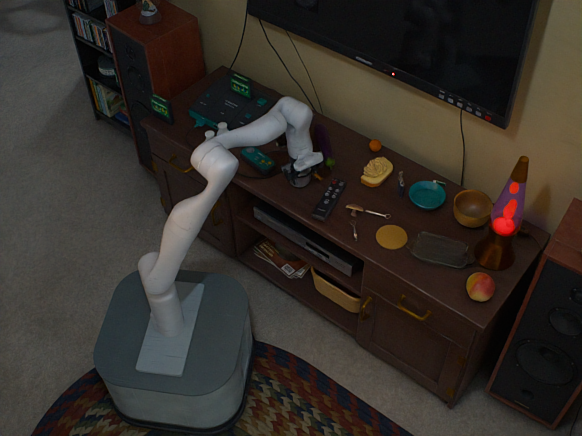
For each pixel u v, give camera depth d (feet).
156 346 6.884
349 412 7.424
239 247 8.559
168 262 6.056
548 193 6.730
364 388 7.638
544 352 6.543
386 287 6.677
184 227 5.815
